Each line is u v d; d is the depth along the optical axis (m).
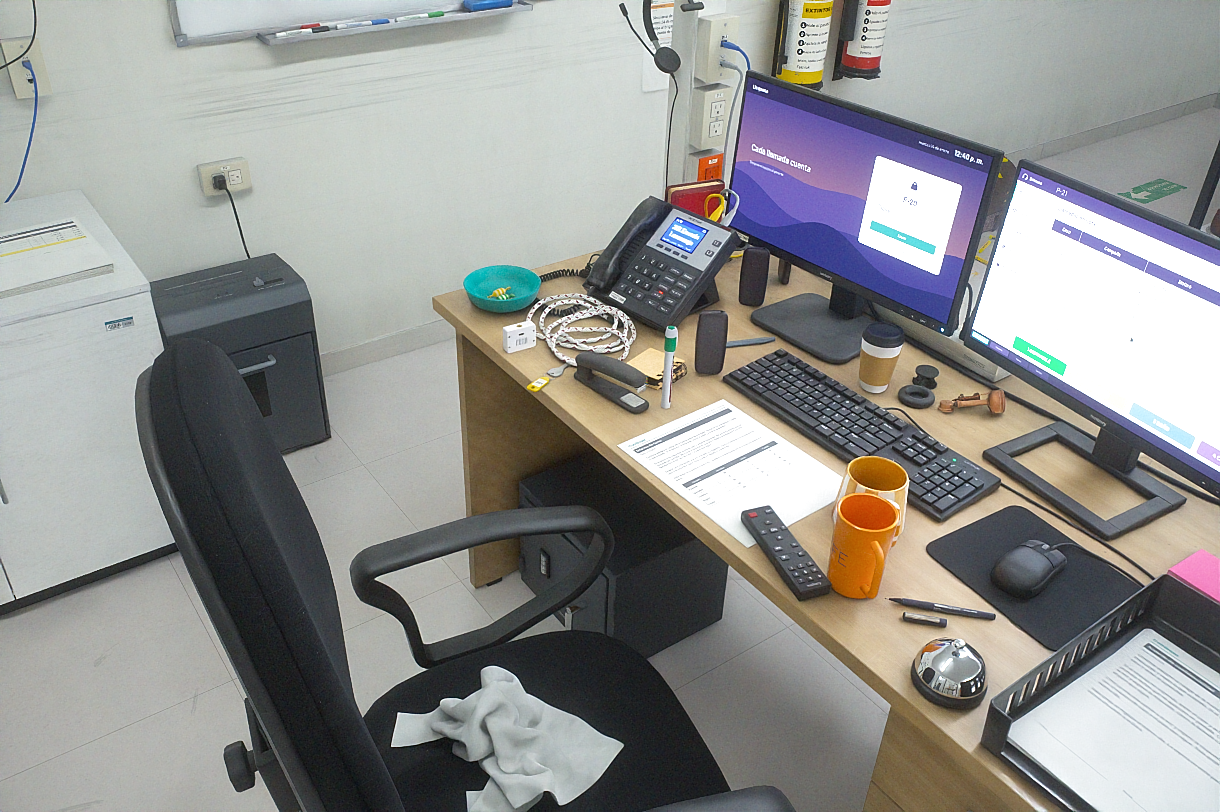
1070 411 1.657
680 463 1.512
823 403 1.621
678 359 1.712
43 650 2.152
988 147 1.505
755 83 1.791
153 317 2.057
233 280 2.545
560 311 1.868
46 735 1.977
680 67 2.061
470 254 3.156
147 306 2.040
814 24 3.296
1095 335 1.420
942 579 1.325
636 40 3.140
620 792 1.344
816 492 1.464
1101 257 1.388
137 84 2.388
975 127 4.352
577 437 2.281
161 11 2.345
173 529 0.817
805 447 1.556
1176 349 1.324
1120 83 4.852
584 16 2.995
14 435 2.007
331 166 2.759
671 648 2.204
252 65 2.518
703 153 2.135
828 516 1.423
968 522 1.420
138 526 2.258
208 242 2.662
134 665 2.125
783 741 2.012
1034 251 1.476
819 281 2.015
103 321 2.003
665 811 1.091
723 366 1.742
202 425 0.849
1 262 2.039
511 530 1.460
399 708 1.452
